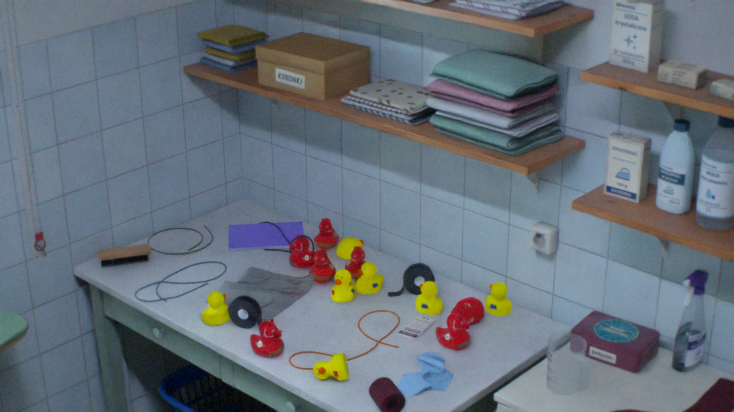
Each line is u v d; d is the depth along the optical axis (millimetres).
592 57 2614
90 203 3290
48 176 3152
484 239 3046
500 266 3036
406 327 2895
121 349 3392
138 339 3585
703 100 2210
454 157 3027
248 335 2894
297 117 3424
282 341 2798
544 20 2471
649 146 2470
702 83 2284
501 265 3032
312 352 2807
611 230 2737
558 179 2803
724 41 2357
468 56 2687
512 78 2557
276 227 3467
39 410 3369
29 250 3177
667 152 2410
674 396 2516
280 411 2820
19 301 3202
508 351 2795
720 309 2582
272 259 3290
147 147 3386
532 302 2996
